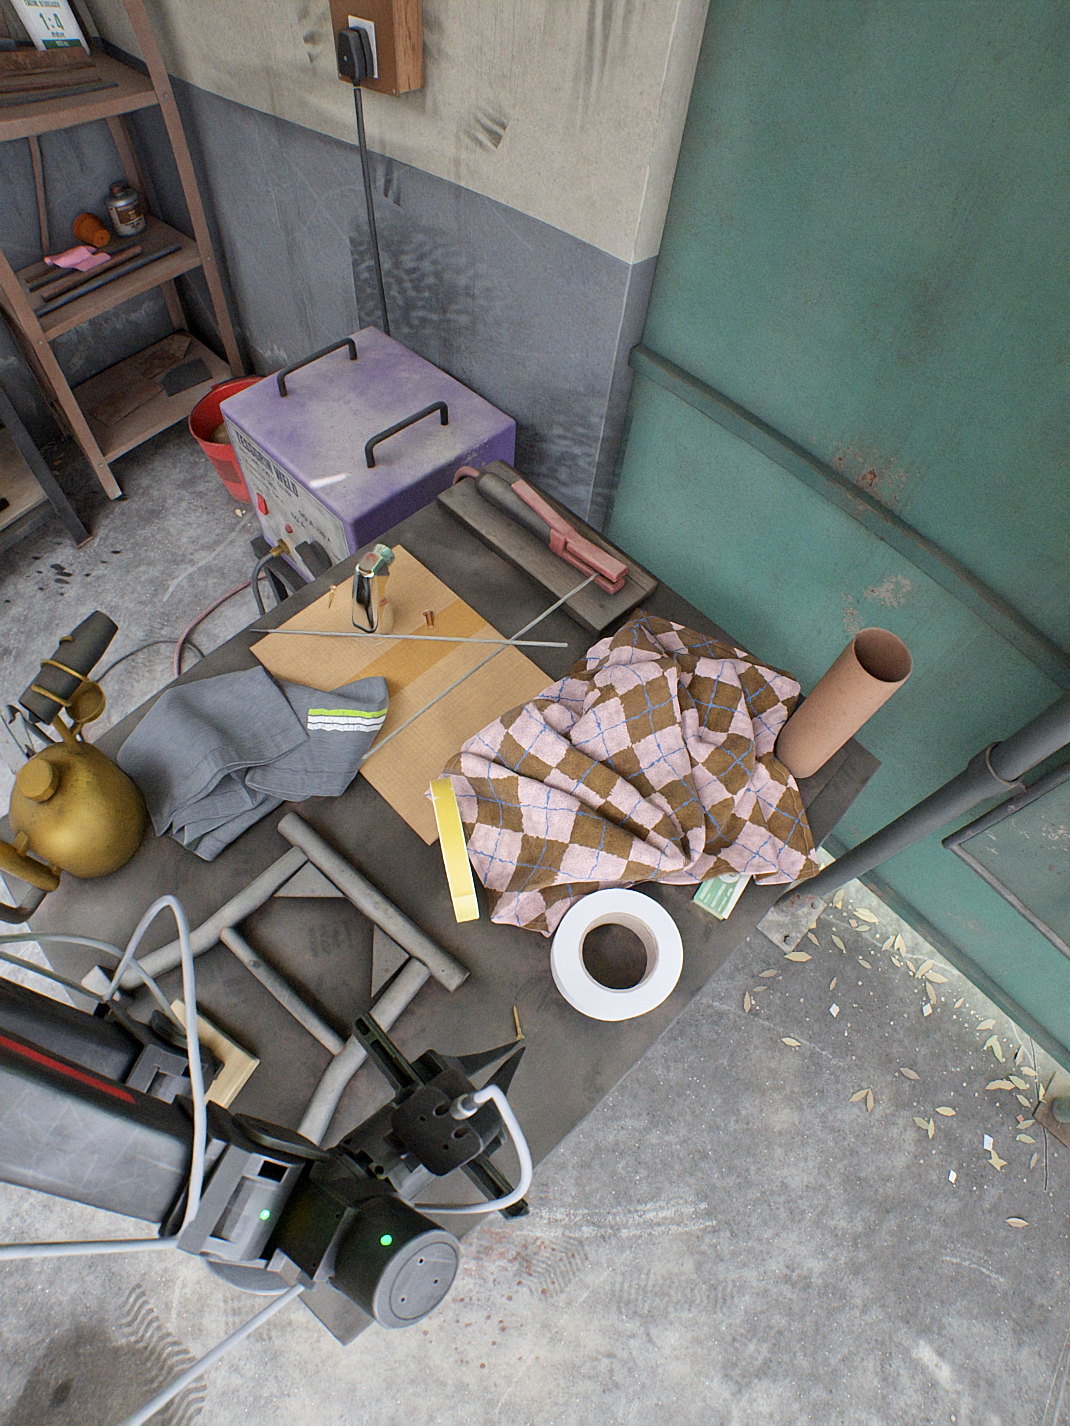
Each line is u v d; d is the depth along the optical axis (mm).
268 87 991
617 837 594
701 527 1104
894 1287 1050
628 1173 1142
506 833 637
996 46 434
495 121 764
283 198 1198
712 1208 1118
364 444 1005
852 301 683
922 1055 1272
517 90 708
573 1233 1084
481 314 1054
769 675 740
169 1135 277
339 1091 529
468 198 895
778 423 869
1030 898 842
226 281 1622
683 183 719
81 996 550
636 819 629
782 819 692
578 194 771
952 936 1267
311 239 1232
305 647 737
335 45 772
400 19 693
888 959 1364
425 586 787
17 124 1004
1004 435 654
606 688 648
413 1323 300
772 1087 1231
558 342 980
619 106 644
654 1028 593
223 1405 887
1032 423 621
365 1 692
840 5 480
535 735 617
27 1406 868
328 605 761
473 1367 954
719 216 721
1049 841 762
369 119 899
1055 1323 1026
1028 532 702
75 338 1710
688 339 880
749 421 879
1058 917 819
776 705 733
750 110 600
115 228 1489
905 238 591
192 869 619
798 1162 1165
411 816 661
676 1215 1110
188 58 1084
